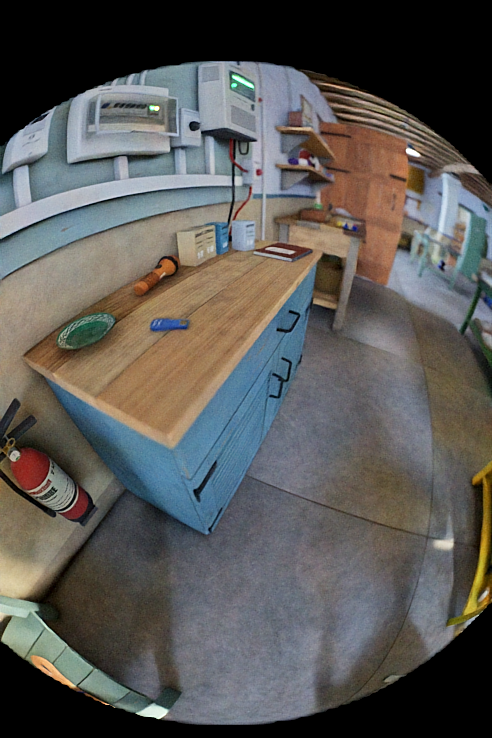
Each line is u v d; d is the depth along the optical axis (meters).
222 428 0.509
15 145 0.120
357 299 2.235
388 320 1.961
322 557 0.768
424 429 1.135
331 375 1.448
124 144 0.338
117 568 0.743
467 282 3.787
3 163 0.151
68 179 0.326
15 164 0.171
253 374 0.584
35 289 0.414
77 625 0.537
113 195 0.428
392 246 2.211
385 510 0.865
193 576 0.742
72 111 0.165
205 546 0.825
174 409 0.324
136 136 0.344
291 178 1.245
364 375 1.445
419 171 3.243
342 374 1.453
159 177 0.508
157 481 0.575
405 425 1.165
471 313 1.707
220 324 0.466
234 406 0.533
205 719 0.224
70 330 0.458
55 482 0.480
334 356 1.576
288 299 0.665
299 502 0.935
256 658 0.504
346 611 0.599
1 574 0.408
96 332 0.461
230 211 0.879
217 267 0.709
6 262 0.311
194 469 0.443
